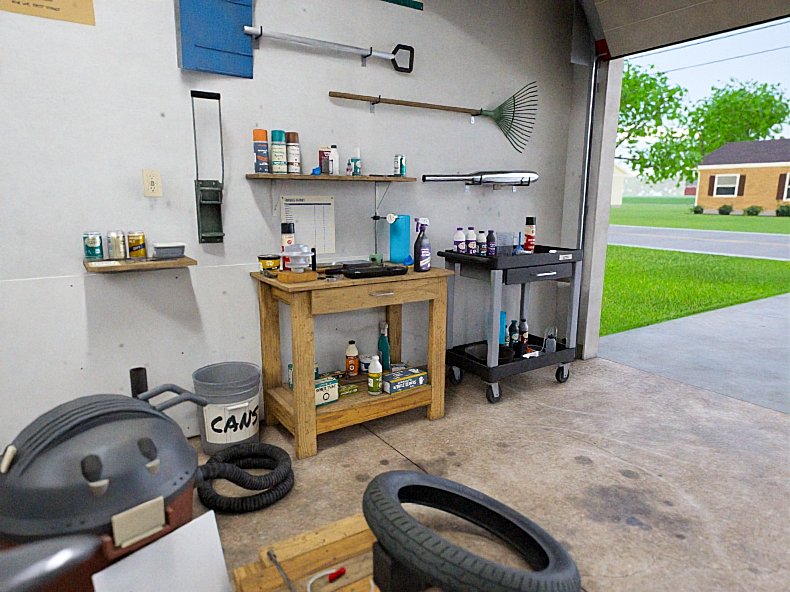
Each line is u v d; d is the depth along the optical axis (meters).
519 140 3.430
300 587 1.436
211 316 2.489
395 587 1.375
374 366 2.548
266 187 2.543
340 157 2.735
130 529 1.327
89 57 2.065
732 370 3.583
